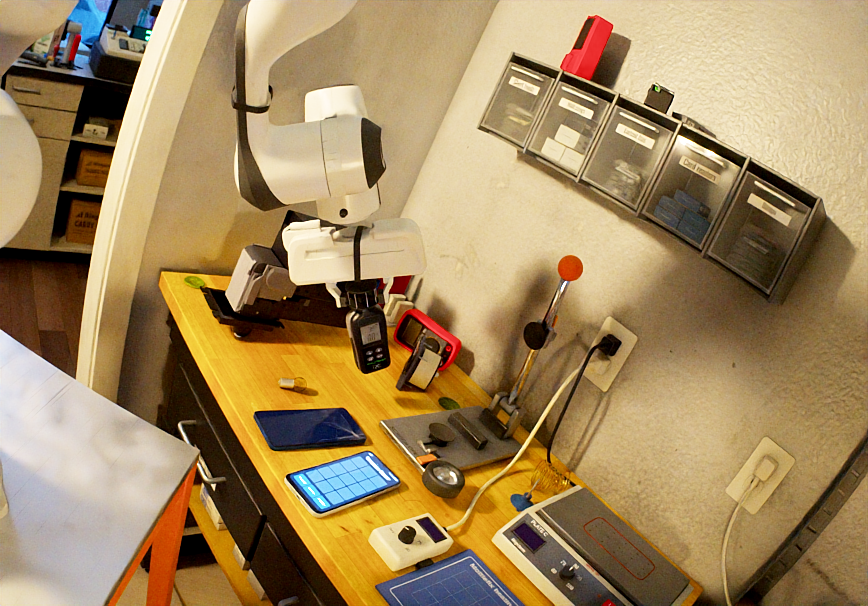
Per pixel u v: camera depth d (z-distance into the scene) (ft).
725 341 2.728
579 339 3.365
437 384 3.622
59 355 5.886
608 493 3.133
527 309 3.641
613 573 2.169
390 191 4.307
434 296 4.206
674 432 2.888
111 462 1.712
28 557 1.176
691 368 2.855
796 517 2.310
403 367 3.580
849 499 2.108
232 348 2.966
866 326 2.163
